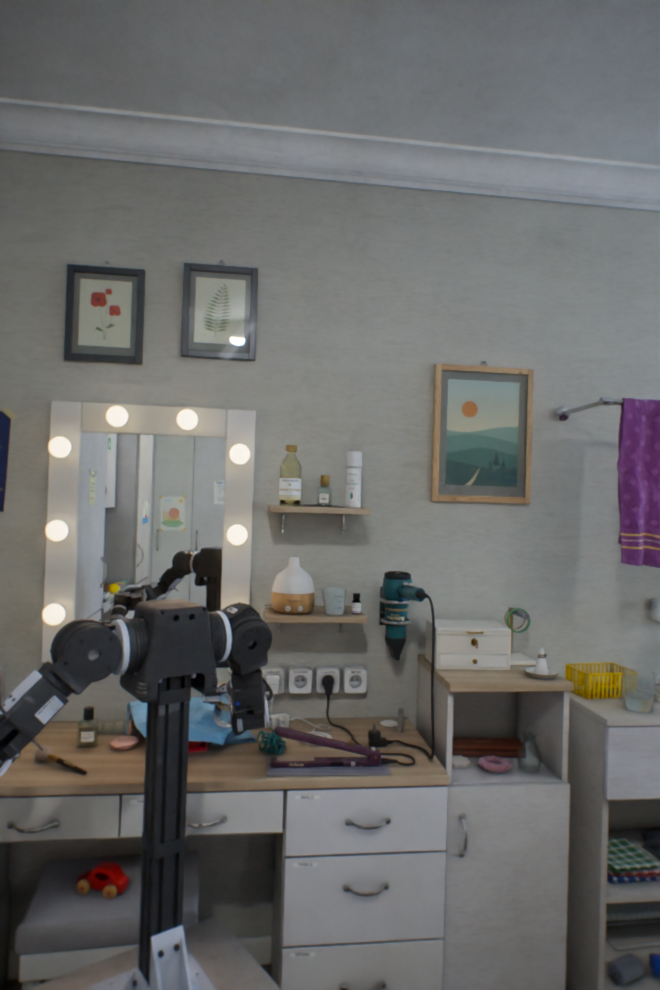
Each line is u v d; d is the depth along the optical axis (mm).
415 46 1611
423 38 1583
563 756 1804
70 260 1973
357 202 2087
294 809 1590
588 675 2088
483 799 1754
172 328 2009
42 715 1054
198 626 1194
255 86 1784
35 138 1951
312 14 1516
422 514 2104
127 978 1287
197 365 2018
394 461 2094
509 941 1759
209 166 2016
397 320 2100
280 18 1531
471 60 1655
